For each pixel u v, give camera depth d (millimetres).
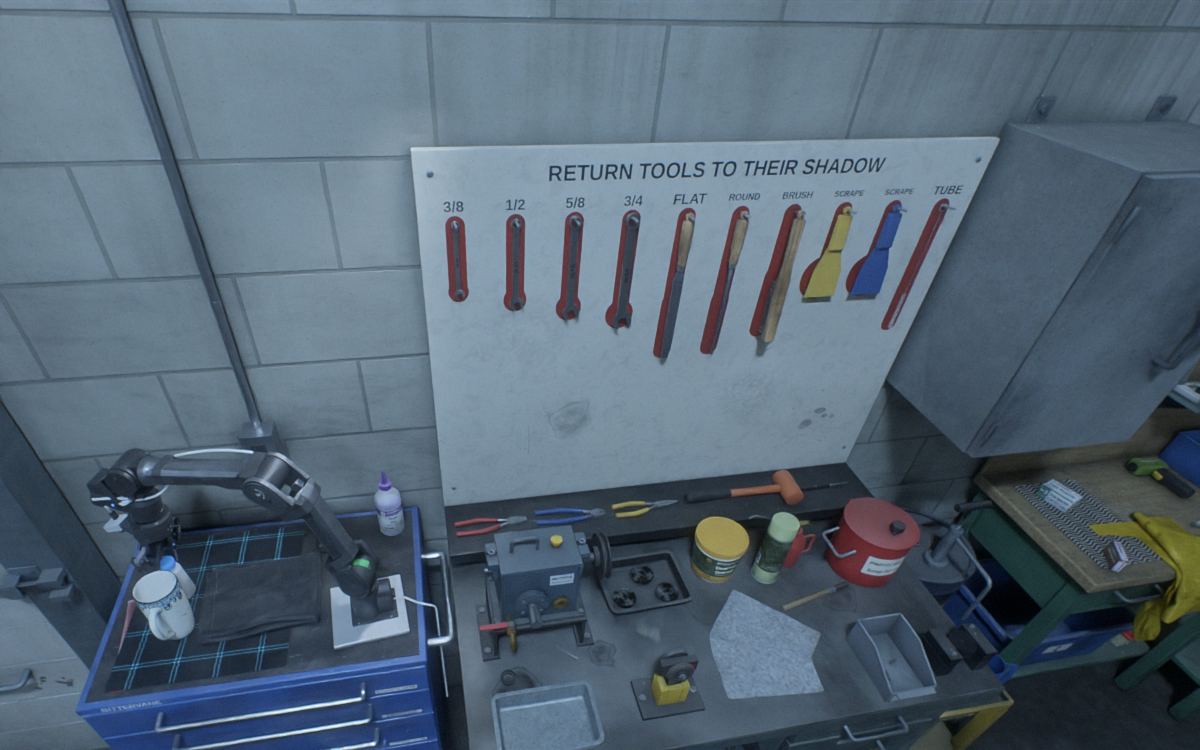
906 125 1250
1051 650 2175
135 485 1150
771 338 1439
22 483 1307
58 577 1404
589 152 1152
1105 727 2286
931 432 1884
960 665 1438
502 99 1085
